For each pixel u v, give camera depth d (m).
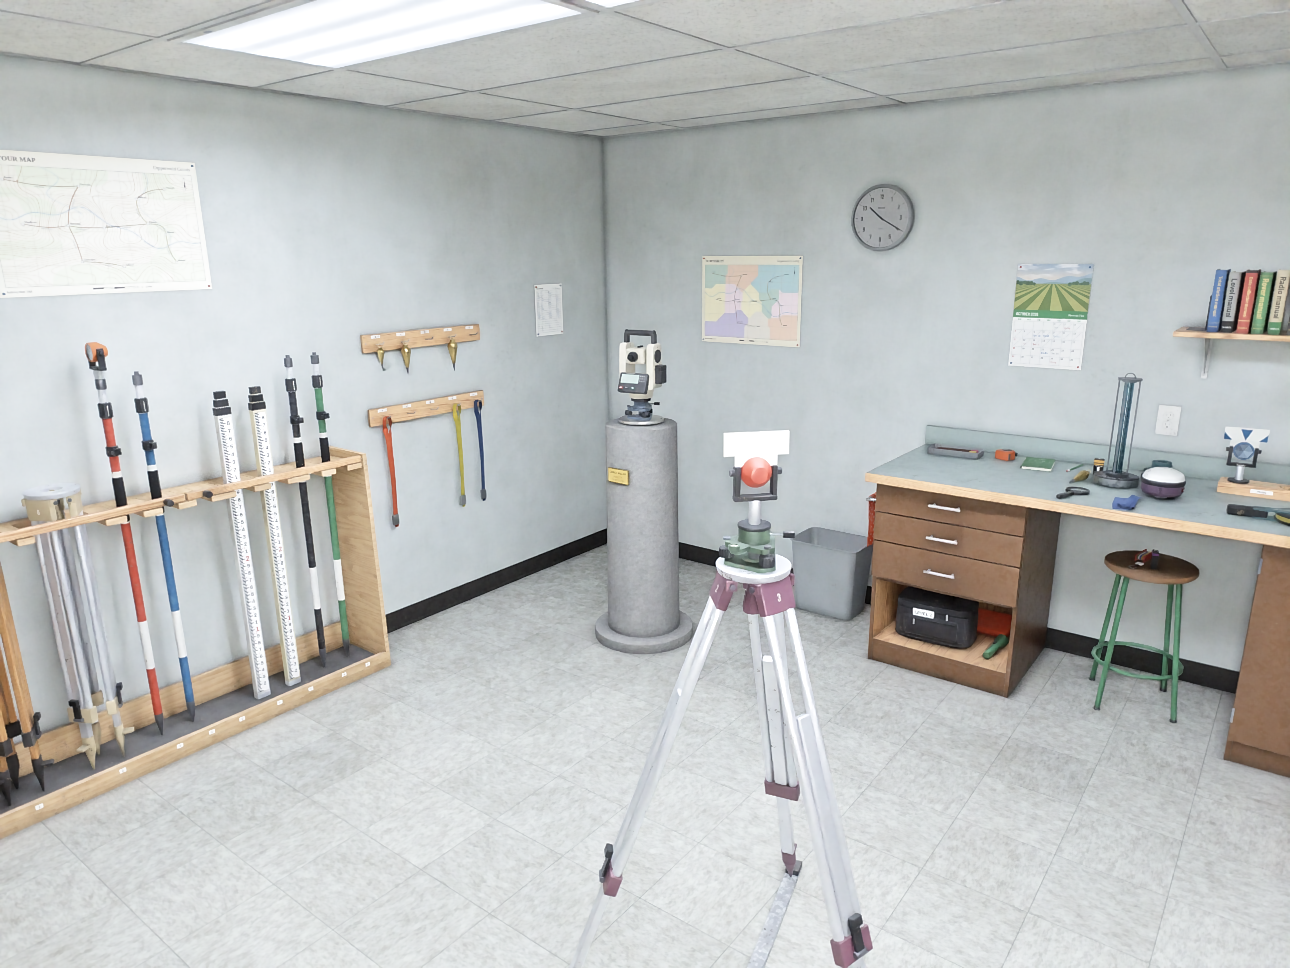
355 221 3.832
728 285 4.701
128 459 3.240
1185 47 2.869
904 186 4.025
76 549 3.147
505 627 4.371
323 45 2.674
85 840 2.816
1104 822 2.848
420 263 4.138
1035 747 3.277
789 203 4.388
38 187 2.886
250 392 3.397
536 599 4.716
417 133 4.015
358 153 3.793
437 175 4.138
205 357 3.407
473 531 4.671
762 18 2.448
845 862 1.849
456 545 4.590
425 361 4.249
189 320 3.338
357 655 4.000
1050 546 3.847
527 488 4.949
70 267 2.994
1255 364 3.364
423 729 3.447
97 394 3.124
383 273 3.985
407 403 4.182
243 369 3.535
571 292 4.989
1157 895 2.527
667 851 2.734
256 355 3.569
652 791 1.963
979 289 3.922
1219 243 3.349
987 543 3.522
